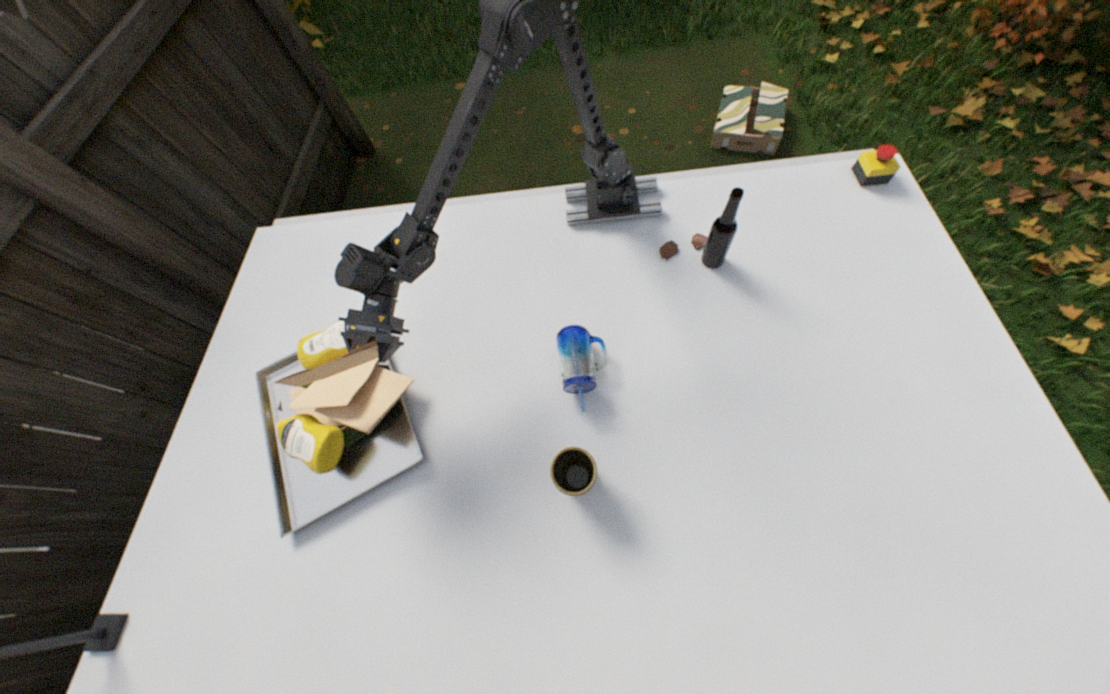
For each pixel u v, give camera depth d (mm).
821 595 664
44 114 1111
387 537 795
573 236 1076
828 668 623
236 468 904
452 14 3299
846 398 798
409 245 692
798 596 668
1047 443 719
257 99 1895
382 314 710
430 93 2897
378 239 1167
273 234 1236
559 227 1096
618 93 2615
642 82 2633
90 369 1193
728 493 750
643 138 2394
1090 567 636
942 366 802
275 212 1950
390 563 773
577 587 715
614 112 2535
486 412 885
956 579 651
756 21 2757
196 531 851
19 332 1052
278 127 2013
